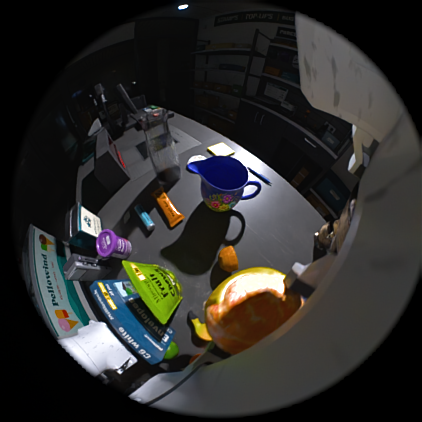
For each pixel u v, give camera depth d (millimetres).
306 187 1282
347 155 837
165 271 203
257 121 1198
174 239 271
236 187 310
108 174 251
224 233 293
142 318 130
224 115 1546
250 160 430
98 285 100
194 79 1567
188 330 172
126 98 307
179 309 197
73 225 135
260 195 358
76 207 155
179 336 160
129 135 466
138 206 275
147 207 299
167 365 97
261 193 362
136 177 341
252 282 60
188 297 214
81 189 288
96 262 162
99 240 169
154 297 119
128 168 356
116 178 284
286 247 291
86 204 267
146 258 239
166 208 287
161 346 93
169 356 97
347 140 733
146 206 300
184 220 296
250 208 333
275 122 1048
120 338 105
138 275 127
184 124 526
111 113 991
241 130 1463
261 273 68
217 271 250
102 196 292
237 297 54
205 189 234
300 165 1493
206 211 314
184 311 196
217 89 1226
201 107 1681
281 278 65
